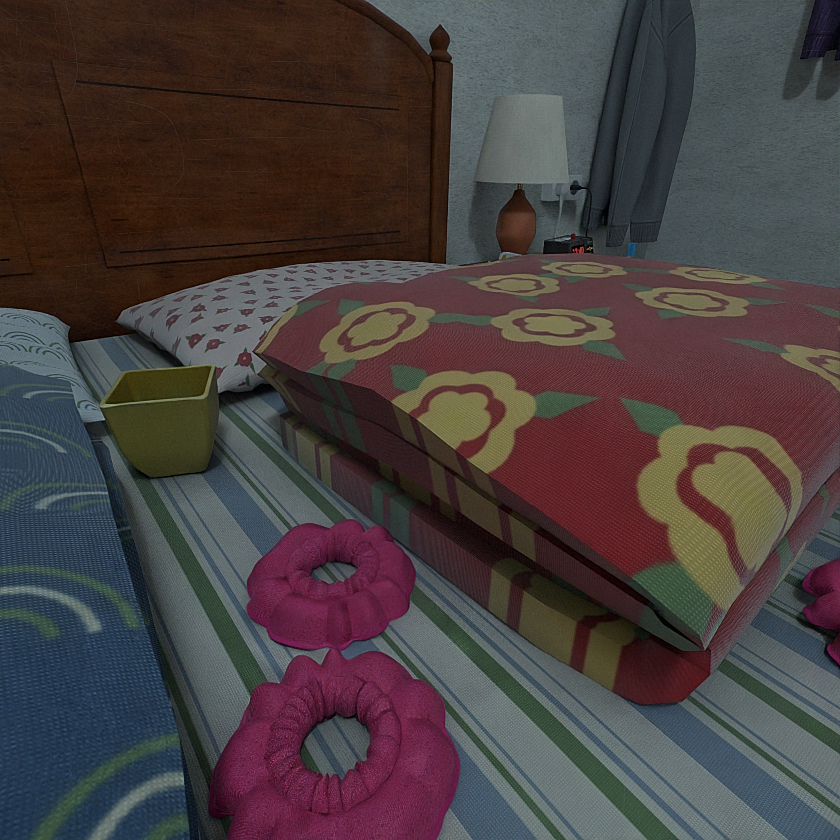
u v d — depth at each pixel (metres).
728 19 1.652
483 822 0.259
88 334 0.949
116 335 0.976
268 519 0.468
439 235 1.326
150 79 0.873
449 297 0.510
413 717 0.287
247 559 0.423
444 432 0.329
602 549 0.263
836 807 0.273
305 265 0.989
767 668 0.342
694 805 0.271
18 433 0.300
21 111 0.800
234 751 0.267
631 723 0.306
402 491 0.440
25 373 0.379
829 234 1.589
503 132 1.199
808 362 0.380
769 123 1.634
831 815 0.270
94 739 0.160
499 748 0.291
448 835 0.254
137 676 0.182
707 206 1.820
